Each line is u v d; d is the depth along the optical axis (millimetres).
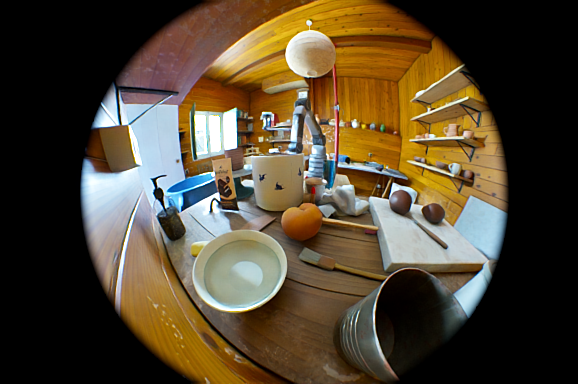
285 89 1908
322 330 79
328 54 526
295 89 1893
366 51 669
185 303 69
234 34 63
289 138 2453
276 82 1662
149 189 606
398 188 1121
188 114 1164
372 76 1200
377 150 1800
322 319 94
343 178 1066
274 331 79
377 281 132
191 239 215
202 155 1733
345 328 57
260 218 320
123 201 53
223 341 53
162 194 167
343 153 2132
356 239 243
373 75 1160
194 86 1003
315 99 1984
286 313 106
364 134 1795
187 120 1194
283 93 2023
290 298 129
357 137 1882
